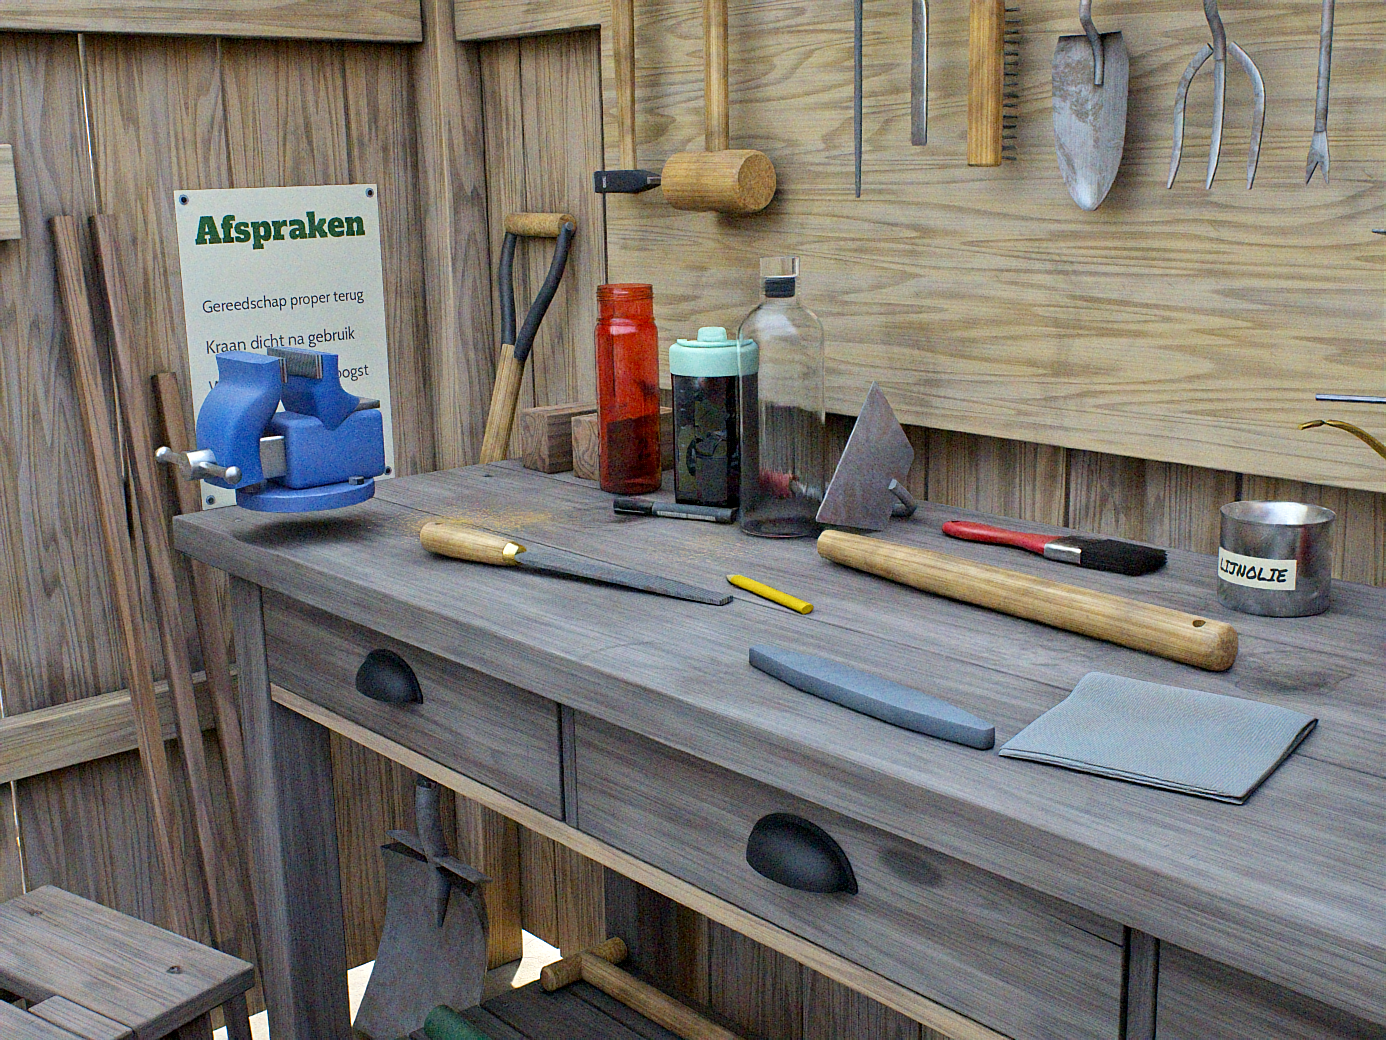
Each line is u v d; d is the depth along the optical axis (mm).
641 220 1963
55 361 2002
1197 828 882
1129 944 915
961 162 1586
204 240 2104
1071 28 1468
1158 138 1420
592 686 1185
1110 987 923
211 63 2076
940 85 1590
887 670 1158
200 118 2077
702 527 1608
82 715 2048
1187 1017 886
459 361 2313
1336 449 1344
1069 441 1544
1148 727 1018
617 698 1164
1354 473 1336
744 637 1244
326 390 1558
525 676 1250
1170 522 1547
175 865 2033
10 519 1995
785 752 1037
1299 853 848
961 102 1574
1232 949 808
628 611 1321
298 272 2198
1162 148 1419
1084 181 1449
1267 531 1253
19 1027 1396
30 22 1878
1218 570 1305
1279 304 1361
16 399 1977
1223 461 1424
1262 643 1201
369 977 2355
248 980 1494
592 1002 2037
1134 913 850
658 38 1887
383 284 2292
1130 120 1438
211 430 1532
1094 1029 937
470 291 2307
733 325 1871
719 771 1157
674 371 1637
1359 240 1300
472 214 2289
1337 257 1316
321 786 1760
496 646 1274
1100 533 1609
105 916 1598
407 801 2456
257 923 2115
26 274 1963
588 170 2122
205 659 2101
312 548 1557
